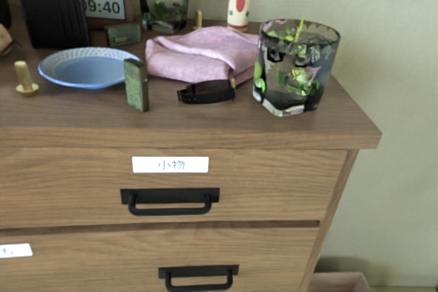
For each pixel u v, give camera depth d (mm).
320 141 392
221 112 403
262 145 388
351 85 840
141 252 485
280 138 384
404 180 1049
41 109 378
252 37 565
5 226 429
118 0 562
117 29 531
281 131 381
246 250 504
